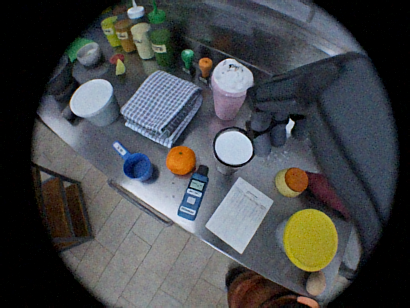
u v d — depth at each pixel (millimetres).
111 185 495
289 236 287
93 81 387
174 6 385
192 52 448
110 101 375
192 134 432
